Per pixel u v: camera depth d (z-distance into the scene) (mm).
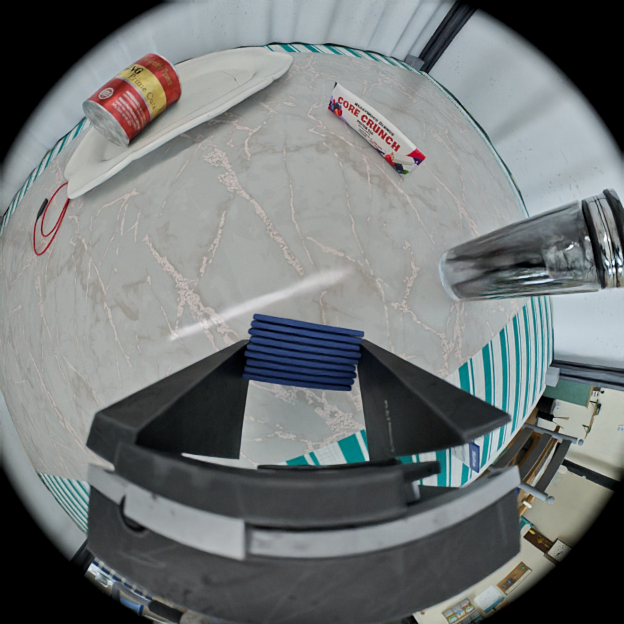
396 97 187
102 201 118
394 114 182
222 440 65
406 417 52
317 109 162
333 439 162
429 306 180
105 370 122
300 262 158
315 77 162
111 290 126
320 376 105
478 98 182
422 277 178
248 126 148
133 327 131
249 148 149
